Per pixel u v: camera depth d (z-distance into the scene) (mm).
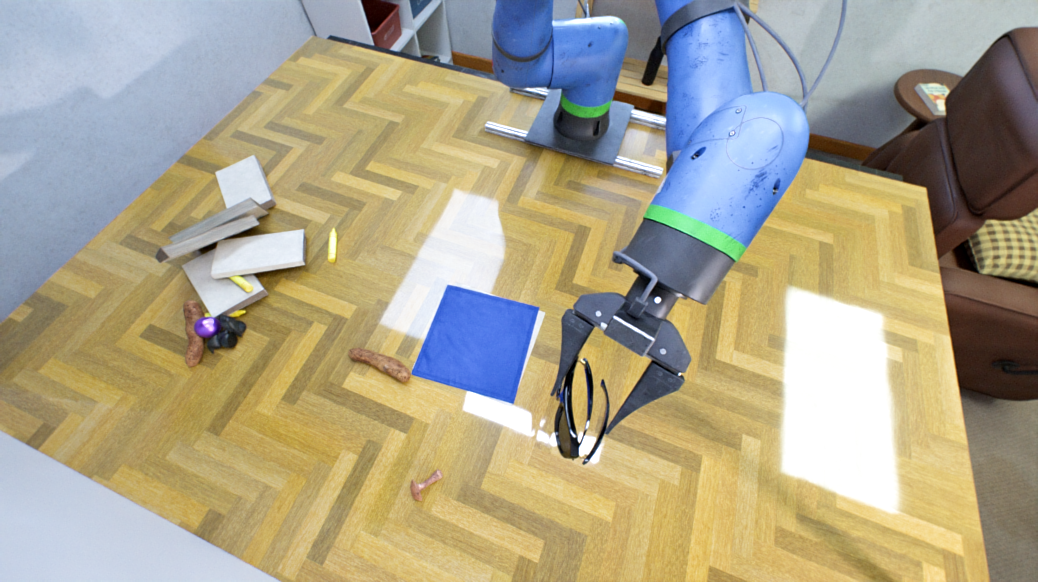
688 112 445
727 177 321
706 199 329
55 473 614
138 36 1233
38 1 1013
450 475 649
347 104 1092
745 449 669
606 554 598
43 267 1191
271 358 744
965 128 1118
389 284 820
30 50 1027
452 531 612
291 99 1101
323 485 642
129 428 683
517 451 667
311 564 591
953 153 1148
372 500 632
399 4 1971
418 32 2483
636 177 965
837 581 583
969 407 1569
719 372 733
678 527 615
